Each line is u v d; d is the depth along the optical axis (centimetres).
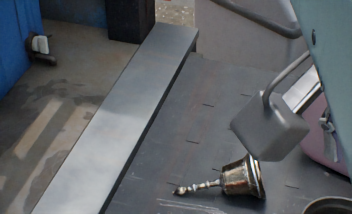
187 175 91.5
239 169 84.6
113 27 119.0
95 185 90.0
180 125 100.6
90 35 122.7
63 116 102.7
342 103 12.4
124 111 103.5
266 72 112.0
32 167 93.1
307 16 15.6
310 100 26.0
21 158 94.6
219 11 161.3
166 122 101.2
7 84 106.9
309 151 91.9
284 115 24.5
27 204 87.0
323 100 85.3
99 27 124.9
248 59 162.0
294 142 25.6
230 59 167.7
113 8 115.9
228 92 107.4
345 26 11.8
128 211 86.0
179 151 95.7
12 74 107.9
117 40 120.8
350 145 12.0
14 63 107.8
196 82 109.8
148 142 97.4
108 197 88.9
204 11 166.0
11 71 107.3
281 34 147.3
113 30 119.5
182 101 105.5
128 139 98.0
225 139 97.7
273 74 111.5
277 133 24.4
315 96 26.1
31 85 109.7
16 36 106.4
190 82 109.8
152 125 100.6
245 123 25.4
